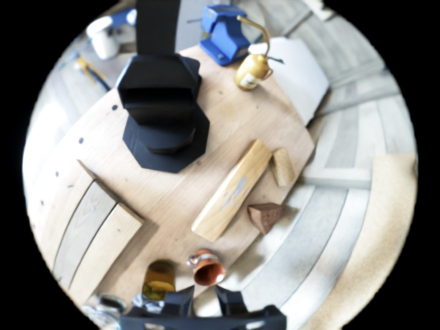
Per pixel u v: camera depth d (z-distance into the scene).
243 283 0.289
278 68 0.468
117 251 0.185
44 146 0.532
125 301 0.200
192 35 0.591
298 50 0.573
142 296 0.212
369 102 0.364
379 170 0.167
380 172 0.162
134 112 0.127
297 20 0.580
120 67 0.831
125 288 0.208
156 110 0.135
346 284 0.097
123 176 0.226
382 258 0.073
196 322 0.052
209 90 0.294
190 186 0.282
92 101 0.759
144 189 0.244
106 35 0.482
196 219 0.278
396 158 0.130
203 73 0.286
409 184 0.080
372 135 0.278
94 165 0.198
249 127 0.340
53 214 0.123
